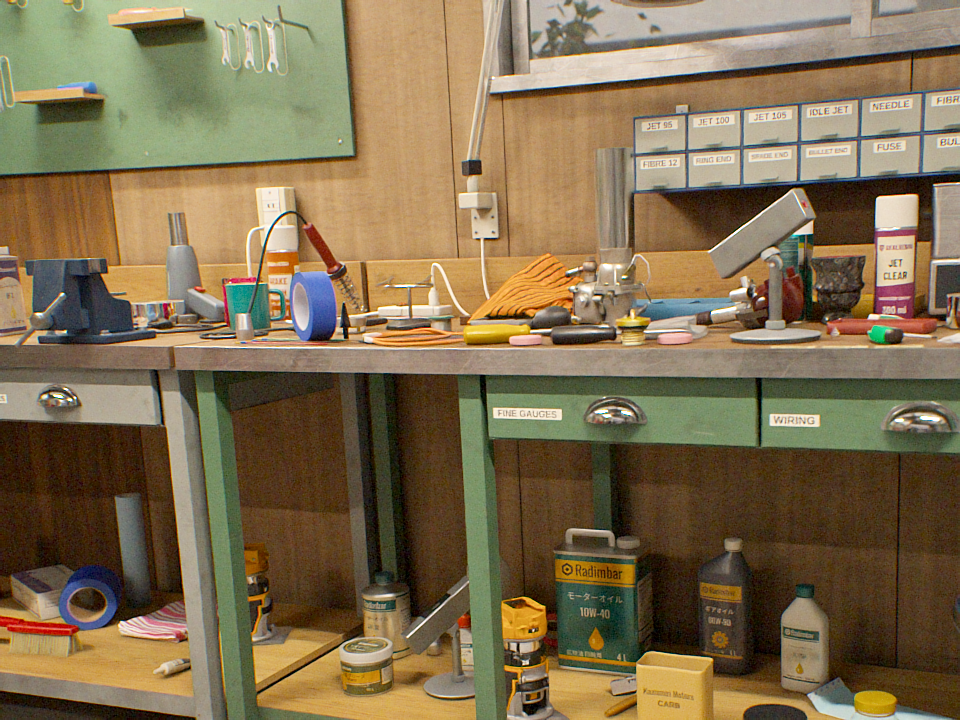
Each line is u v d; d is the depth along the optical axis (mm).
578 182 2461
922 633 2368
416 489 2764
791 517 2424
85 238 2995
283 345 2078
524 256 2540
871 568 2382
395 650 2526
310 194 2718
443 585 2788
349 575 2888
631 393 1833
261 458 2921
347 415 2723
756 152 2166
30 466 3223
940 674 2340
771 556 2457
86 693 2485
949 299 1862
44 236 3045
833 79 2230
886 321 1883
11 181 3049
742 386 1762
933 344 1670
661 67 2328
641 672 2072
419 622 2281
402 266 2638
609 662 2393
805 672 2252
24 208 3051
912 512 2328
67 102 2912
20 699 2975
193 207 2850
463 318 2360
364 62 2599
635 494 2549
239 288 2385
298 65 2647
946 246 1958
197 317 2752
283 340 2178
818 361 1687
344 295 2712
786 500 2421
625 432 1850
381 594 2502
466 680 2354
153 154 2846
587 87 2414
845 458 2358
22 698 2980
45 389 2298
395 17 2550
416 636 2271
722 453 2454
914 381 1666
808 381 1723
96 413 2264
